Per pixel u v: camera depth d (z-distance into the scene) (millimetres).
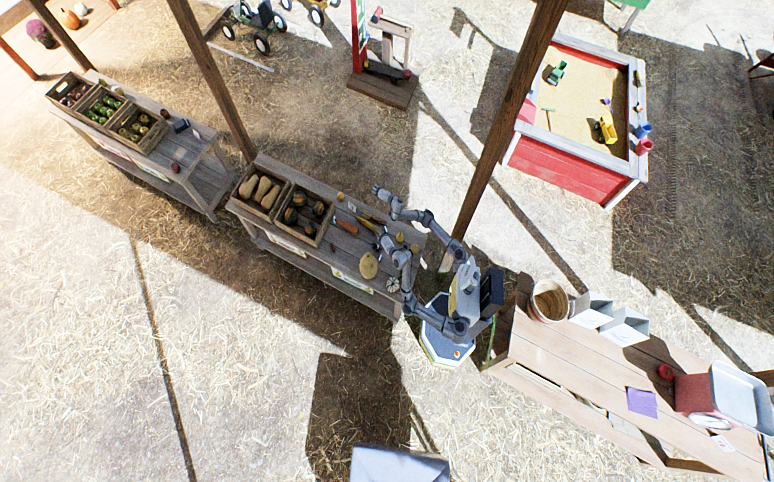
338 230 2548
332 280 2883
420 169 3700
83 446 2509
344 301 3032
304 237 2421
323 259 2441
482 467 2497
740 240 3383
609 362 2047
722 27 4950
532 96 3471
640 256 3284
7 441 2514
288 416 2621
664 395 1971
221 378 2732
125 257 3180
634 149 3166
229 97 2630
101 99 3028
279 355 2818
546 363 2037
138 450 2504
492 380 2763
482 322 2084
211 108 4045
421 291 3087
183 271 3129
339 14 4916
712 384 1706
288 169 2791
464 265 1869
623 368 2033
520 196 3568
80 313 2941
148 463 2470
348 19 4867
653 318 3016
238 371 2758
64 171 3601
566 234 3376
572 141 3211
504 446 2559
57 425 2565
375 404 2669
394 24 3960
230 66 4379
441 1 5107
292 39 4644
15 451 2487
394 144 3851
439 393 2713
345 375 2759
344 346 2860
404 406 2667
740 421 1664
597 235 3378
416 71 4313
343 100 4145
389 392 2709
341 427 2595
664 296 3109
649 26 4927
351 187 3578
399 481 1892
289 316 2963
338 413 2636
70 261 3152
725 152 3890
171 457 2489
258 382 2724
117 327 2894
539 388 2509
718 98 4284
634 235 3386
